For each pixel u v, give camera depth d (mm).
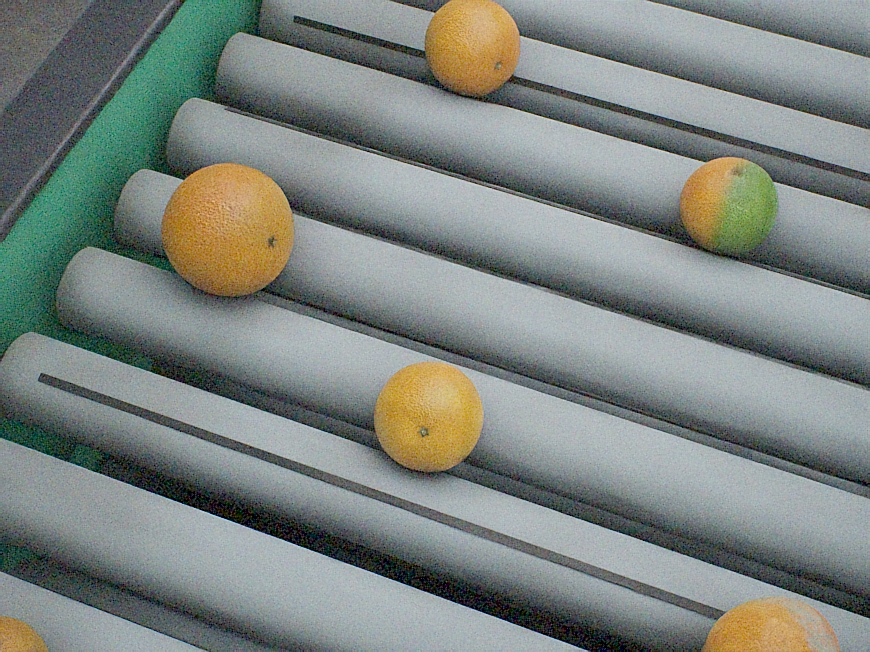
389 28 1095
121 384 880
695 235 948
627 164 1006
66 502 828
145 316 922
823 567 832
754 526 837
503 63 1025
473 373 896
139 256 1085
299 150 1008
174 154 1032
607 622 812
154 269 945
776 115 1037
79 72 954
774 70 1080
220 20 1094
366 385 889
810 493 841
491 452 875
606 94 1058
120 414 872
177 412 868
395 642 781
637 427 873
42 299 956
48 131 919
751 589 803
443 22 1017
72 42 973
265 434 859
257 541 818
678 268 948
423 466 827
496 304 925
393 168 998
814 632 724
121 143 997
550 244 965
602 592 806
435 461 823
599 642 1051
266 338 906
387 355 898
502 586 827
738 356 905
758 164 1041
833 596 1011
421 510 830
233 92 1077
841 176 1023
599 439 861
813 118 1037
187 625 980
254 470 852
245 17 1139
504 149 1024
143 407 871
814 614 736
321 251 951
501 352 927
